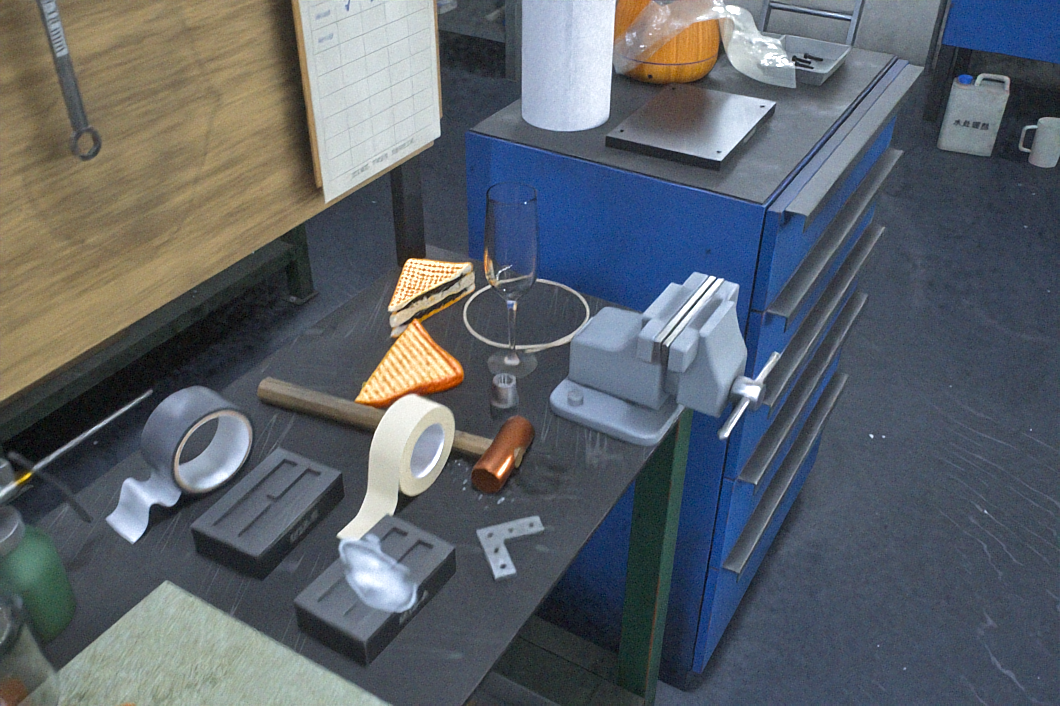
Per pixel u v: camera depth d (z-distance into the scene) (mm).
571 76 1304
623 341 1028
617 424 1020
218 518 878
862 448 2270
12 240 768
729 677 1758
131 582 858
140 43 814
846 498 2135
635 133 1308
